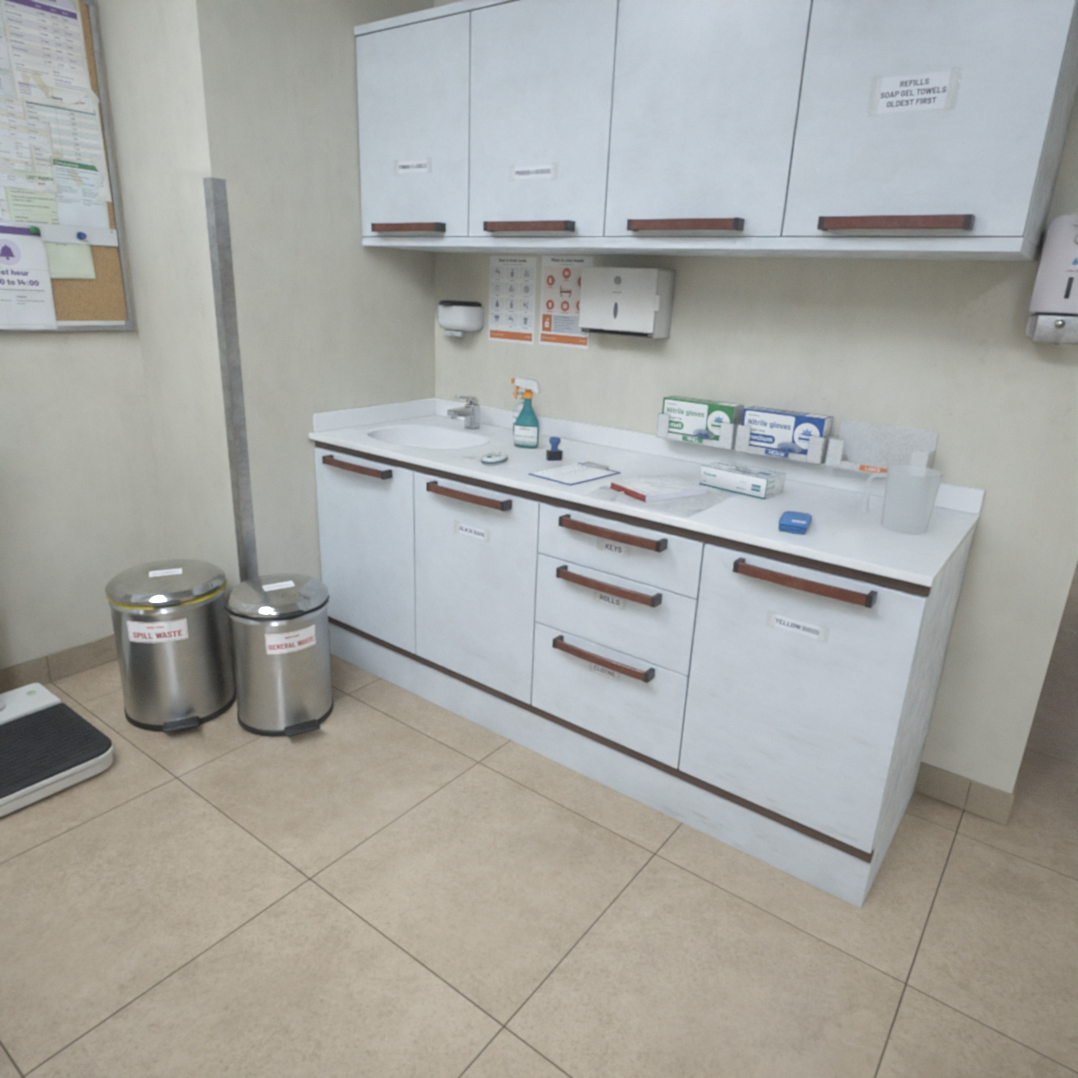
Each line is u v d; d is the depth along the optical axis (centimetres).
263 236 227.8
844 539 168.4
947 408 193.1
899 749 168.7
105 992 148.1
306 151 233.0
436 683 251.7
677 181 186.1
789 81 165.9
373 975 154.3
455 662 240.5
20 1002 145.3
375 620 260.6
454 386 293.4
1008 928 173.2
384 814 200.8
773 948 165.1
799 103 166.9
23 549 241.7
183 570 234.1
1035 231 160.0
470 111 217.9
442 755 227.0
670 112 183.2
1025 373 181.4
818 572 162.7
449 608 236.3
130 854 183.2
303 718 234.0
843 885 178.3
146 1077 132.9
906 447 200.7
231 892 173.3
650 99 185.4
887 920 173.9
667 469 227.1
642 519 186.9
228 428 235.2
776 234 174.9
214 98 207.5
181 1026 142.1
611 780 214.7
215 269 220.1
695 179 183.3
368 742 231.7
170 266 234.3
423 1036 142.3
